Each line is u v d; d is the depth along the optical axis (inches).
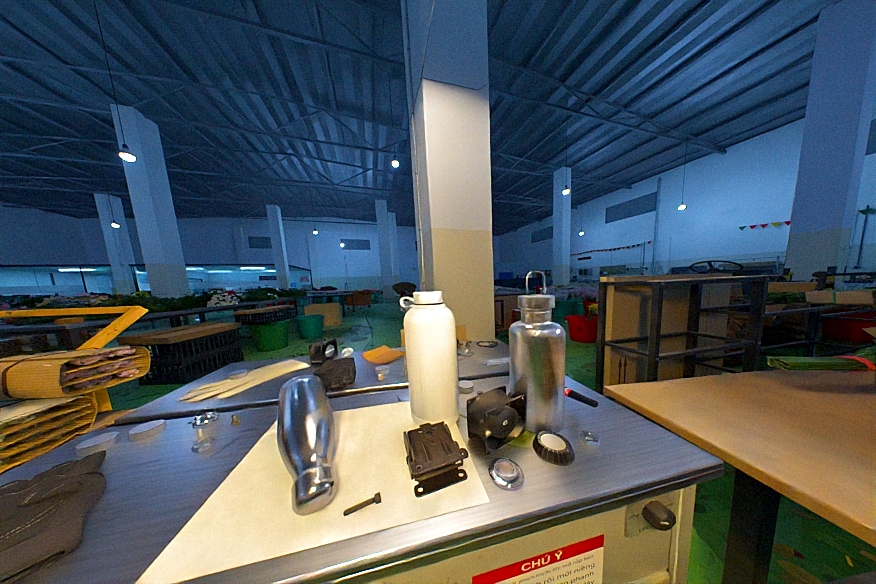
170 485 9.74
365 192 501.71
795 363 16.01
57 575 6.74
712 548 24.11
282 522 8.03
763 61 197.14
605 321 44.95
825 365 15.84
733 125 272.66
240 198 505.02
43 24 170.65
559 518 8.34
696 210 347.14
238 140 317.05
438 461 9.11
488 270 67.09
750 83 217.58
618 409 14.27
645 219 411.76
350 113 271.32
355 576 6.81
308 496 7.90
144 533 7.84
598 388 46.74
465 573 8.66
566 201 348.08
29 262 443.72
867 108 139.81
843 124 142.79
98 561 7.06
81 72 207.37
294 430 10.53
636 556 10.72
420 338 11.98
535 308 11.84
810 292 52.61
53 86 217.87
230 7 169.72
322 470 8.81
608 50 192.34
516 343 12.35
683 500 10.52
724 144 306.93
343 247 712.91
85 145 298.90
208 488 9.53
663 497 10.44
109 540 7.65
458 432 12.54
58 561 7.09
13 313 29.00
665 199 381.78
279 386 19.18
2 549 7.14
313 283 686.94
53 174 352.10
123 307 30.02
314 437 10.23
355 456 11.02
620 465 10.02
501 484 9.08
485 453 10.82
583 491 8.86
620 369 50.18
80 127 269.53
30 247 446.86
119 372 24.00
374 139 313.56
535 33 180.62
